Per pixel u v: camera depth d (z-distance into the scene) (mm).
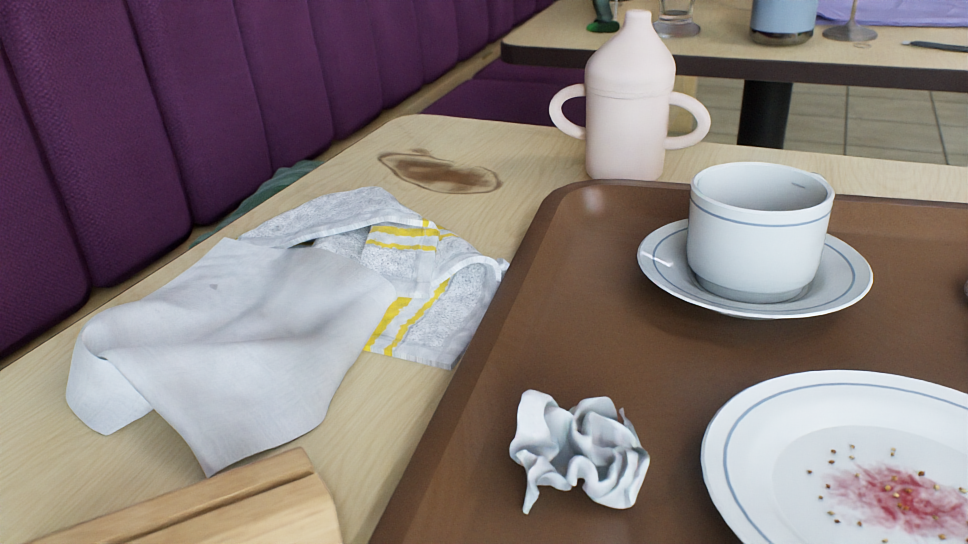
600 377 464
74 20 1046
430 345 496
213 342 468
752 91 1390
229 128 1318
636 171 701
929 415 409
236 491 348
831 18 1201
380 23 1739
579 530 366
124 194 1137
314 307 515
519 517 373
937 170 724
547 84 2086
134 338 498
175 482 405
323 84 1545
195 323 527
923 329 499
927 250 587
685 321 513
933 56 1047
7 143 980
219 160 1290
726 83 3607
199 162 1265
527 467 381
